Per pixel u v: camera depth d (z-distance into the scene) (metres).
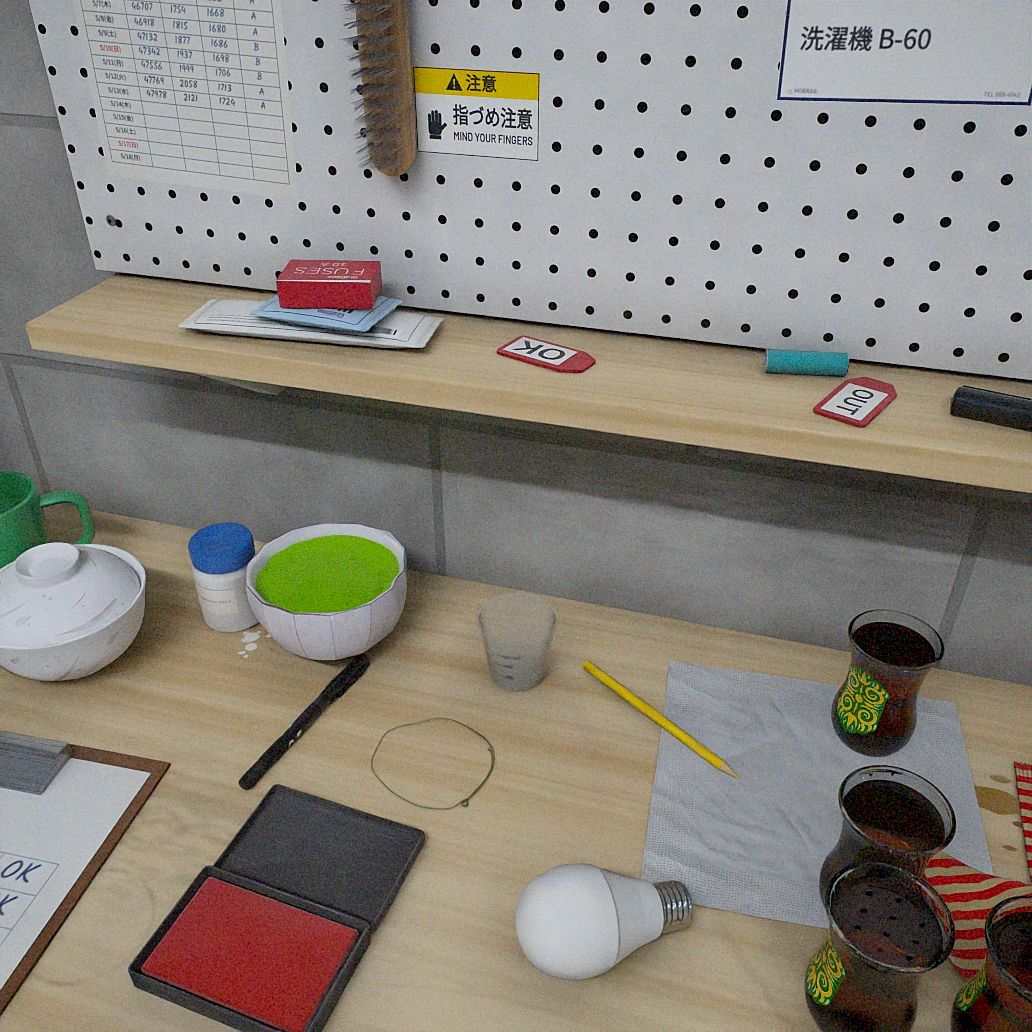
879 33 0.506
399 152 0.595
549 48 0.557
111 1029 0.506
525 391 0.578
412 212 0.636
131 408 0.830
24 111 0.703
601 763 0.656
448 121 0.596
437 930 0.553
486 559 0.807
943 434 0.535
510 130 0.588
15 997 0.520
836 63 0.519
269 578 0.735
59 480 0.906
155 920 0.558
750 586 0.744
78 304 0.691
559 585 0.799
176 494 0.871
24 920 0.554
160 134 0.658
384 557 0.756
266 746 0.669
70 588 0.684
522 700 0.706
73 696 0.708
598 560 0.773
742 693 0.710
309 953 0.526
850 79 0.521
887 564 0.699
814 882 0.578
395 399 0.606
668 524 0.735
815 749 0.665
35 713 0.694
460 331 0.652
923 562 0.690
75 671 0.689
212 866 0.570
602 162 0.583
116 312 0.679
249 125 0.635
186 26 0.611
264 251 0.684
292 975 0.516
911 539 0.683
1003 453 0.517
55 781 0.638
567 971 0.500
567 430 0.716
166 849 0.598
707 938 0.549
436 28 0.569
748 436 0.550
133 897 0.570
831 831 0.609
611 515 0.746
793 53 0.522
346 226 0.655
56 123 0.701
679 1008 0.516
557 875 0.518
